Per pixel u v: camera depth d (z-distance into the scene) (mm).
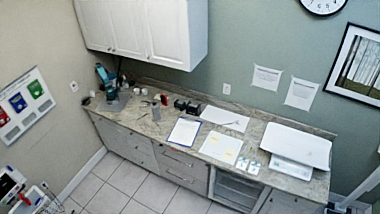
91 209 2228
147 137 1879
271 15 1324
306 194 1353
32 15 1437
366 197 1830
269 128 1713
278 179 1469
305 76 1469
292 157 1483
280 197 1542
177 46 1485
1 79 1363
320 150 1526
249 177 1508
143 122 1982
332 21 1134
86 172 2570
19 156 1668
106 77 2045
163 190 2407
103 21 1677
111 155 2809
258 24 1412
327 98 1474
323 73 1377
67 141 2185
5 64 1361
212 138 1792
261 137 1776
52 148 2015
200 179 1985
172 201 2300
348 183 1857
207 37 1679
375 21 978
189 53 1478
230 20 1497
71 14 1774
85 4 1648
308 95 1547
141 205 2272
